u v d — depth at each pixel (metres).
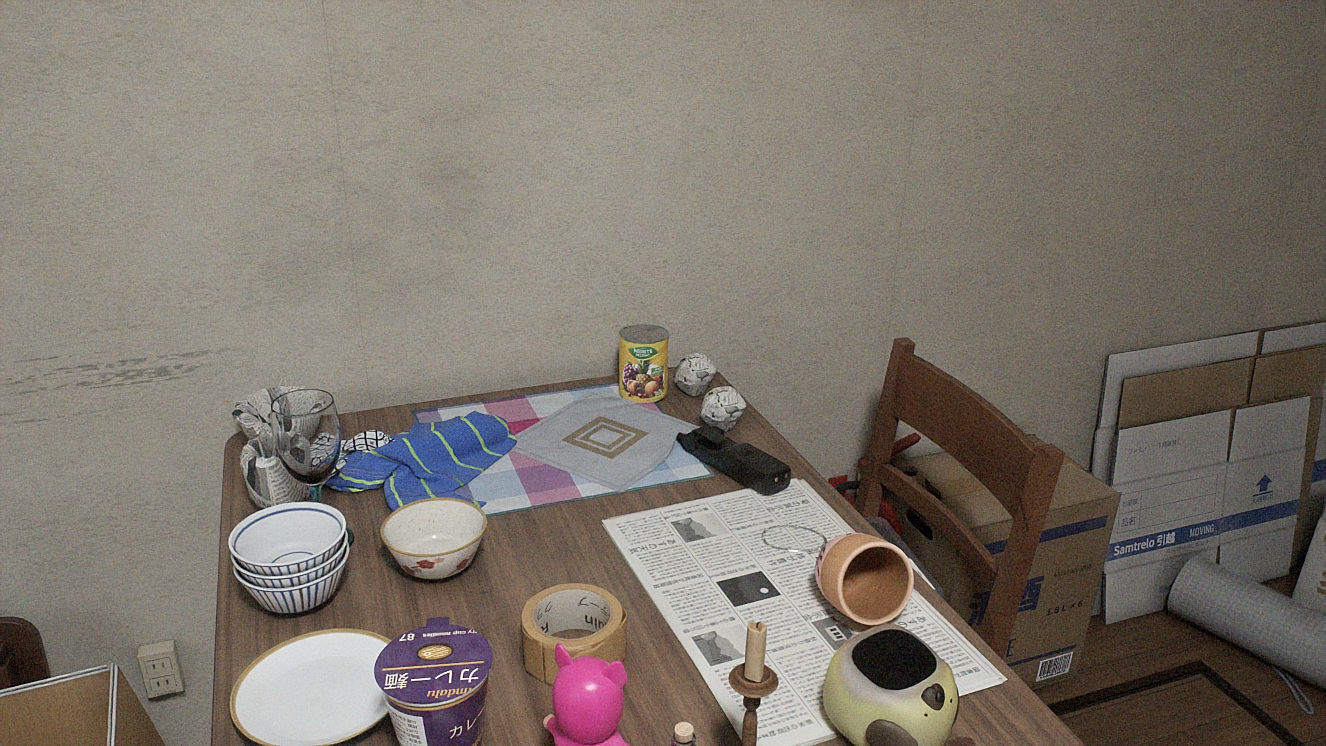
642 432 1.486
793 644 1.072
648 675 1.029
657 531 1.257
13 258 1.313
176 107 1.307
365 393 1.558
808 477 1.384
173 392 1.456
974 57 1.688
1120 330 2.071
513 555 1.210
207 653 1.647
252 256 1.416
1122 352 2.088
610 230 1.588
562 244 1.570
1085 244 1.942
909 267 1.819
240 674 1.020
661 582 1.164
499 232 1.527
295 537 1.141
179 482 1.513
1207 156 1.958
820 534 1.257
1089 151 1.853
